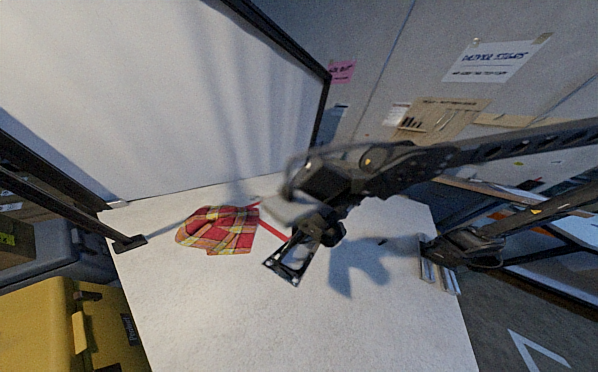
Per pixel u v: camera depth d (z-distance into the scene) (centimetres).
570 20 67.6
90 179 43.4
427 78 102.4
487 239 34.2
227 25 44.5
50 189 93.4
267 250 42.6
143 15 33.8
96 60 32.8
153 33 36.2
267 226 52.4
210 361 22.0
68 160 38.5
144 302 27.2
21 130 31.6
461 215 137.6
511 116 90.4
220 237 43.0
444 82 99.0
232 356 22.8
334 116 154.2
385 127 133.3
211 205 58.2
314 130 112.8
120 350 38.2
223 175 77.4
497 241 32.9
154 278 31.2
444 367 25.4
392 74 111.4
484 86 90.8
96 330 37.2
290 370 22.4
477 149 13.9
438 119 109.6
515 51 79.0
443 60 94.2
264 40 54.0
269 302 30.4
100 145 40.7
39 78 29.5
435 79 100.6
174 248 38.6
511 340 78.4
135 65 37.2
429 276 40.6
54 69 29.9
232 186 77.9
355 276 39.2
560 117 82.2
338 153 176.0
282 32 53.6
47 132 34.0
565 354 76.2
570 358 74.9
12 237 46.2
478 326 82.3
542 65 77.0
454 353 27.4
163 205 54.3
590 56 69.3
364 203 84.0
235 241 43.5
